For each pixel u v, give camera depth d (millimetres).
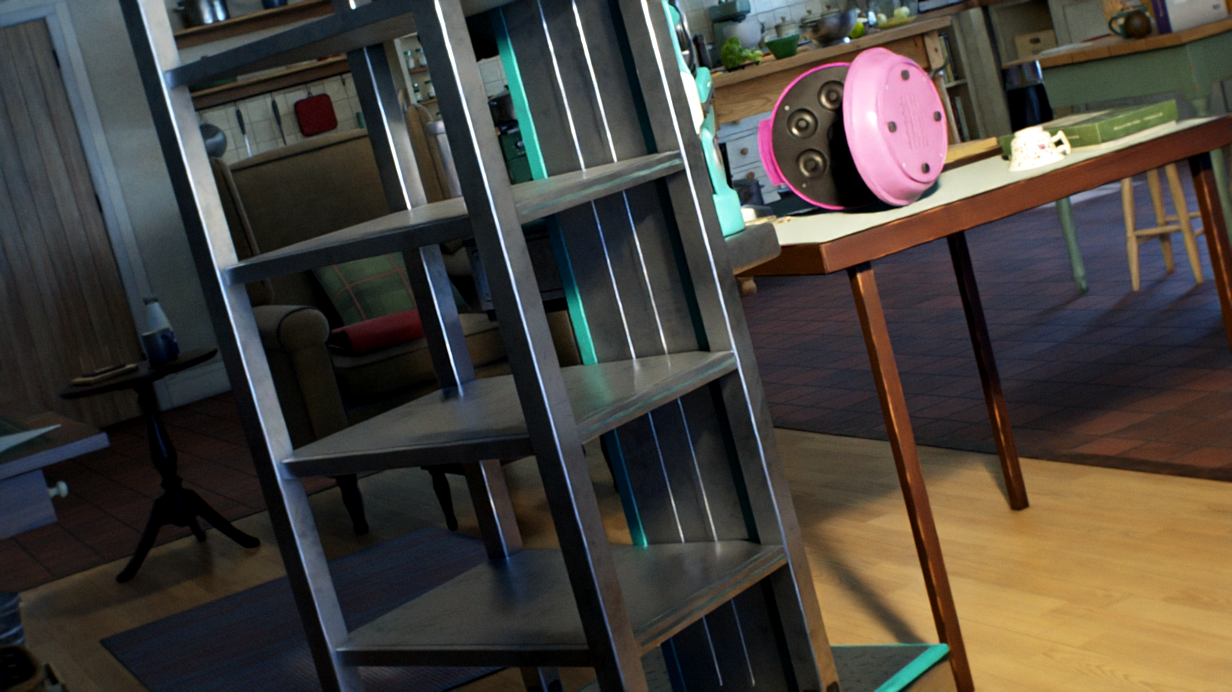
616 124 2490
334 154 5871
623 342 2580
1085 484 3849
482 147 2133
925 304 6575
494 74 10033
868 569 3666
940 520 3870
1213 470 3694
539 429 2181
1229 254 3113
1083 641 2976
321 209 5817
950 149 3412
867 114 2836
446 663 2403
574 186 2245
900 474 2846
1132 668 2810
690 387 2364
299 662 4049
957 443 4465
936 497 4053
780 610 2503
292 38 2269
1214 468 3706
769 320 7143
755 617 2572
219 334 2484
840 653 2781
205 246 2454
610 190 2292
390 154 2712
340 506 5703
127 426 9122
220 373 9478
